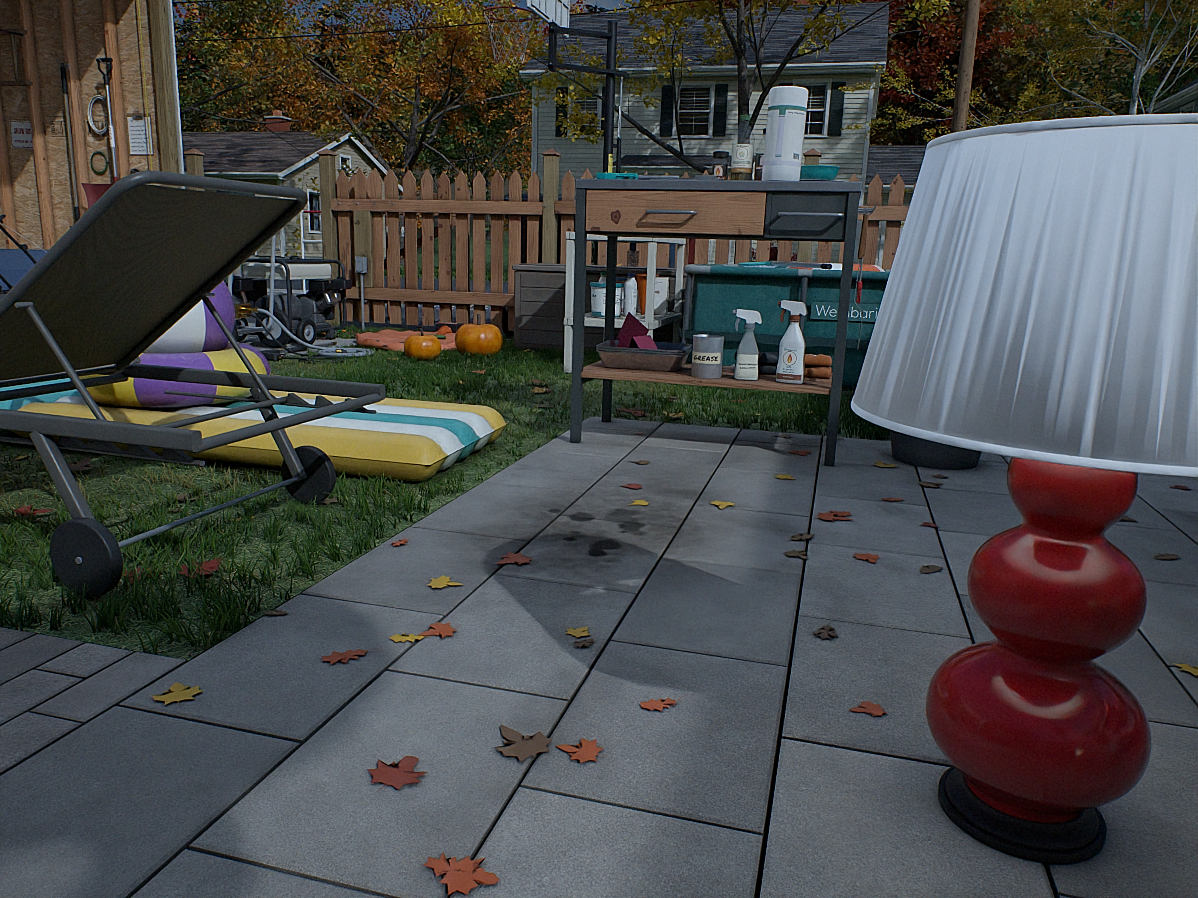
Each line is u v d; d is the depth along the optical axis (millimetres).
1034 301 767
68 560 1590
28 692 1266
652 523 2150
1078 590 909
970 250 816
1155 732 1253
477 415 2805
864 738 1213
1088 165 743
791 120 2667
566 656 1430
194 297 2096
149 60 6748
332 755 1135
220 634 1451
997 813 1008
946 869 957
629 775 1111
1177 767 1167
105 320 1946
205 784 1065
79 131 6991
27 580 1683
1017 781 939
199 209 1735
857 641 1521
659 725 1231
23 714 1207
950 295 830
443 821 1011
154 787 1056
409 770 1101
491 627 1531
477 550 1920
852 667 1424
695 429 3327
